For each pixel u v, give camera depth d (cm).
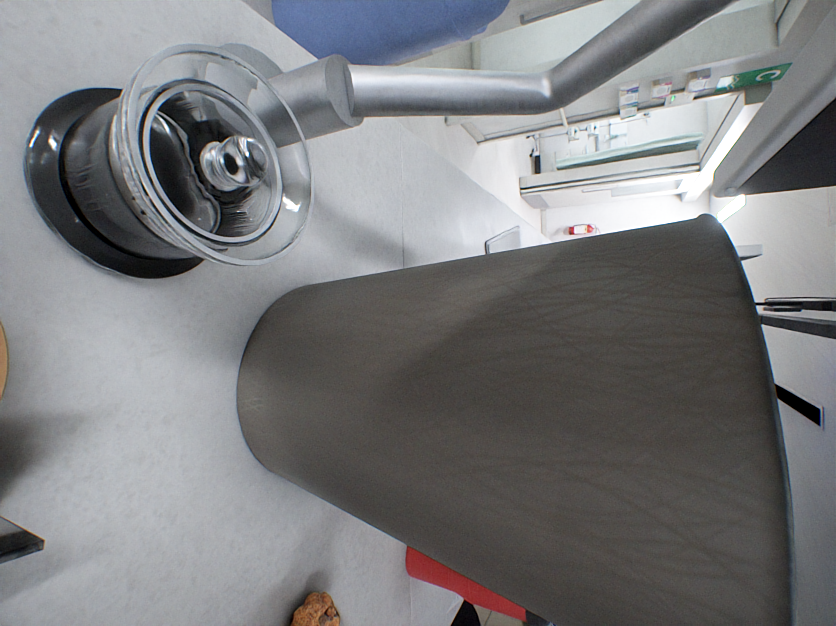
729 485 13.0
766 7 232.3
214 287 27.0
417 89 26.3
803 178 29.8
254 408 26.9
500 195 480.0
